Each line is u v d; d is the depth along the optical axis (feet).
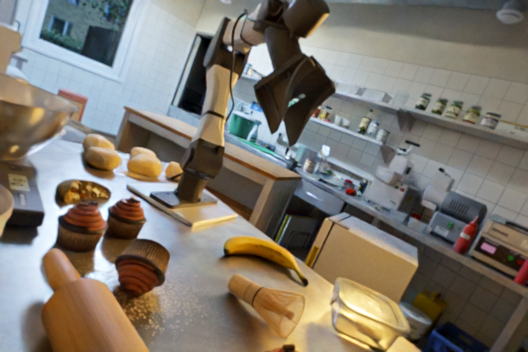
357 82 11.065
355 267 5.028
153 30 16.823
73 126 4.277
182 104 28.318
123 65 16.607
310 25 1.736
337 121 10.536
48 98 2.569
